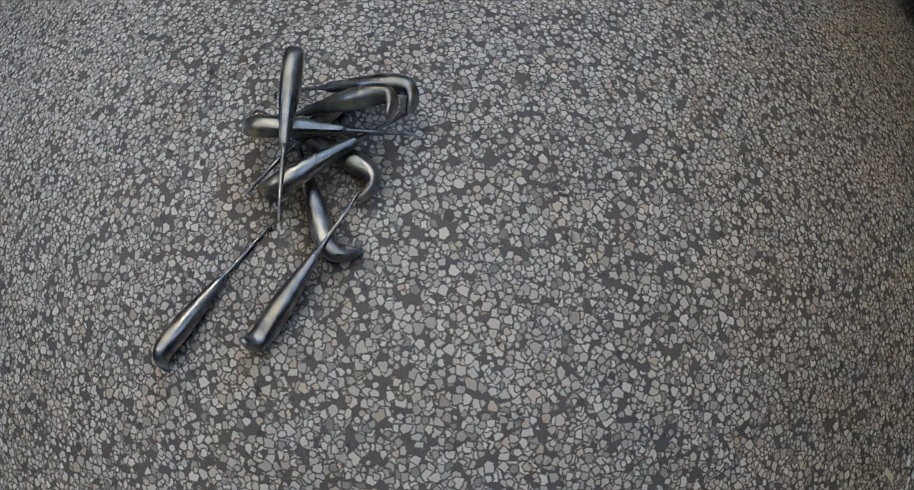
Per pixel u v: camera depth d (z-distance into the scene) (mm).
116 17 589
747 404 462
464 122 549
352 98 483
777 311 498
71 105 537
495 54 583
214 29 581
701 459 442
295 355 458
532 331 479
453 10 604
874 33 692
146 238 485
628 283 500
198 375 444
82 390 424
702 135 566
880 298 510
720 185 545
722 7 650
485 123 550
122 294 463
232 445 425
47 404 413
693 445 447
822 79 624
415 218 510
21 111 532
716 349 481
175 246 485
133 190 502
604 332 482
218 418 432
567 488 431
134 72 556
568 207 523
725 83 598
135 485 399
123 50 568
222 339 458
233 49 570
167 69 558
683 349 480
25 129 522
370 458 431
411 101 486
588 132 555
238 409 437
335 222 504
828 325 495
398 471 429
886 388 470
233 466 418
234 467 418
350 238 499
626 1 632
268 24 585
